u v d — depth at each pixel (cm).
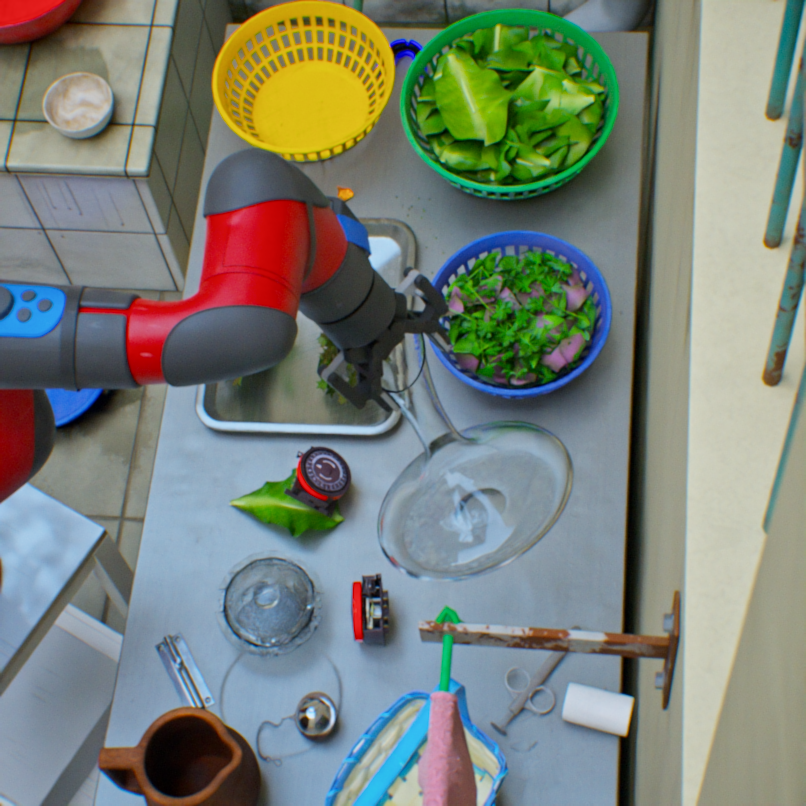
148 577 215.1
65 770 258.6
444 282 222.2
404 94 232.1
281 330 141.0
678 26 175.7
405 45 245.9
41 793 256.8
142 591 214.4
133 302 142.3
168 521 218.2
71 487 306.2
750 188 116.4
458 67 231.0
